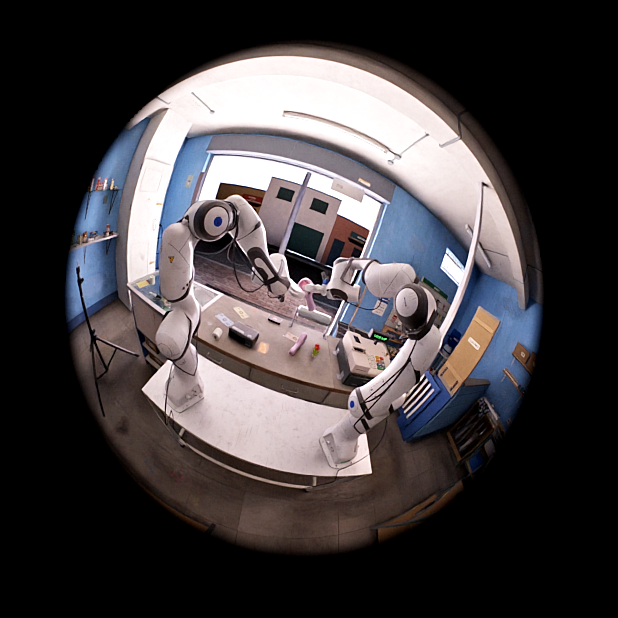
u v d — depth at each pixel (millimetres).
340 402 876
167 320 328
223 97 585
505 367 762
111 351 681
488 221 727
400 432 1396
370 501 543
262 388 703
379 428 1456
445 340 2555
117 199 671
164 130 597
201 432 369
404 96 226
